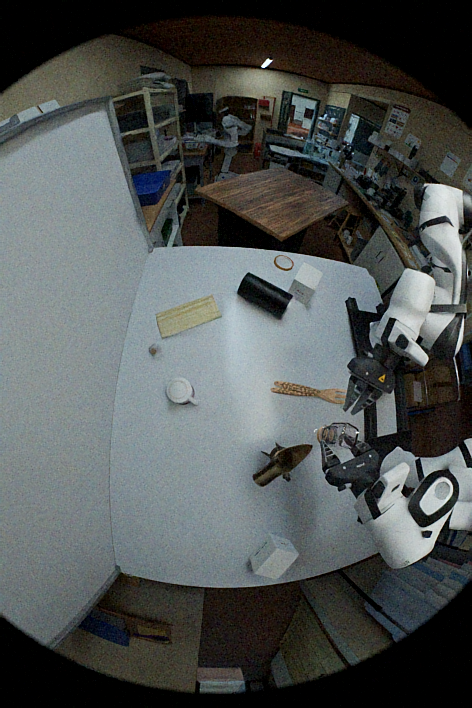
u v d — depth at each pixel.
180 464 0.587
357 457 0.306
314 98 1.497
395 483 0.186
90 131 0.232
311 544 0.468
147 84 0.395
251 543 0.486
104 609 0.330
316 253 2.095
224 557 0.465
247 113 2.324
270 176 1.235
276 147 2.074
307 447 0.440
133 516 0.515
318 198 1.133
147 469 0.578
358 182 1.480
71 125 0.163
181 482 0.566
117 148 0.377
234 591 0.932
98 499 0.465
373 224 1.658
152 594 0.730
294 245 1.636
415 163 0.674
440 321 0.227
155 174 1.101
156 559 0.453
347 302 0.776
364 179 1.356
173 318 0.750
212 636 0.604
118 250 0.598
